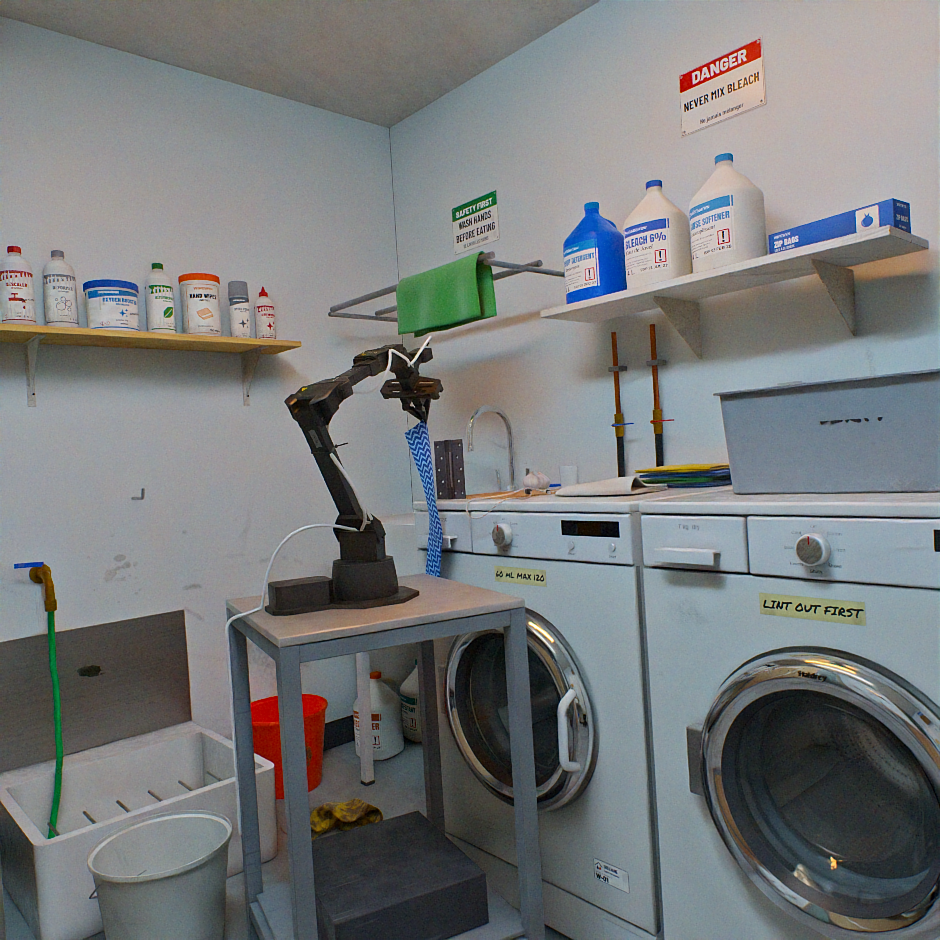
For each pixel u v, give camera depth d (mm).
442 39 2562
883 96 1814
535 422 2695
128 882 1576
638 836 1527
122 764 2313
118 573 2456
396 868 1565
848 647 1205
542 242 2625
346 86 2840
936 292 1755
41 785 2169
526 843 1488
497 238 2778
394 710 2834
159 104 2586
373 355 1650
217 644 2664
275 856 2142
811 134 1942
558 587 1647
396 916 1441
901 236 1612
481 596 1545
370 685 2855
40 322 2330
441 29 2502
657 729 1479
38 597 2304
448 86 2888
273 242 2849
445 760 1966
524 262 2692
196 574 2622
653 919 1512
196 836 1848
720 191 1868
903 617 1143
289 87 2821
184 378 2615
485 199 2812
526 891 1491
